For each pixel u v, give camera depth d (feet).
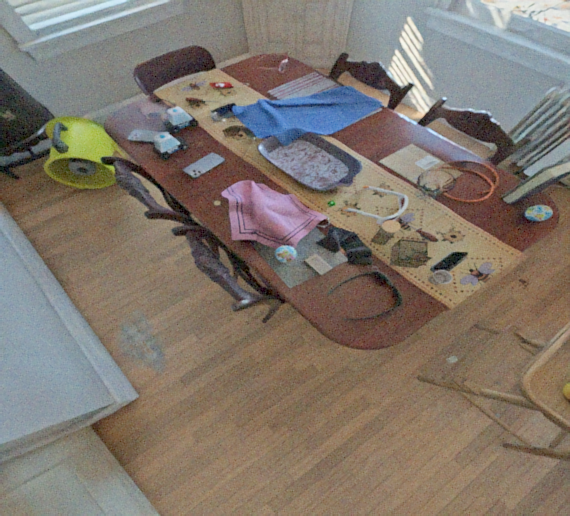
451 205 3.127
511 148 3.278
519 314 4.944
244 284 5.326
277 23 7.174
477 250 2.872
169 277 5.429
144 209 6.153
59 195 6.387
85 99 6.689
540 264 5.346
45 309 4.572
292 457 4.121
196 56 4.200
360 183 3.291
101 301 5.251
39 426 2.907
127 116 3.920
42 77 5.897
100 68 6.333
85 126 5.705
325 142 3.413
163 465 4.120
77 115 6.886
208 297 5.231
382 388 4.488
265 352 4.775
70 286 5.400
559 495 3.854
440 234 2.965
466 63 5.813
